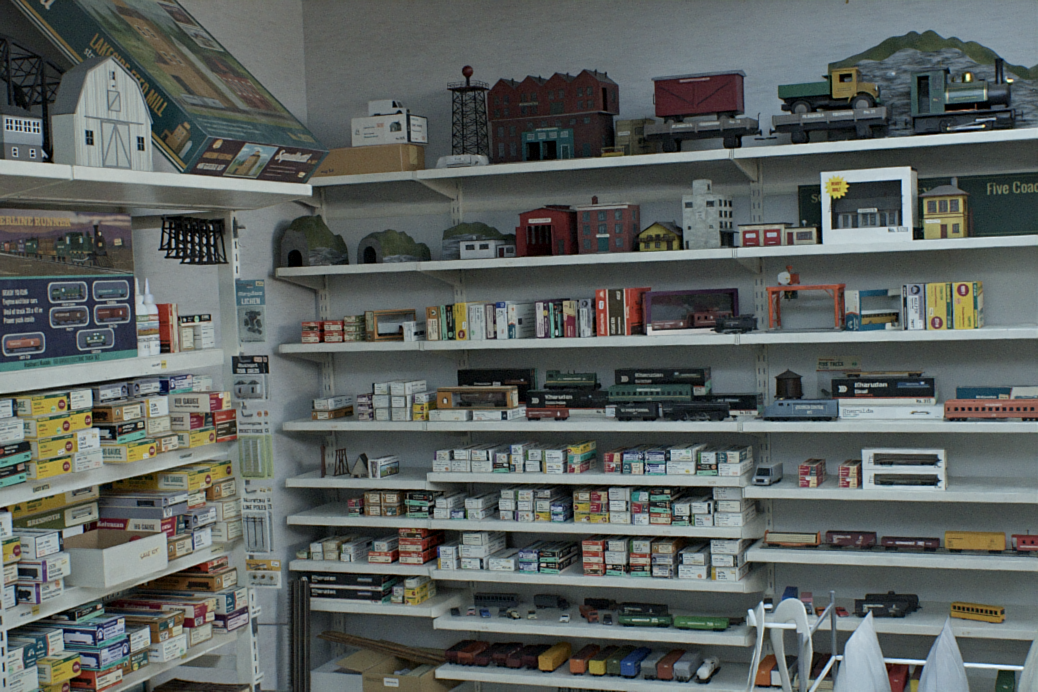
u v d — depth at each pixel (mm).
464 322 3780
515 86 3811
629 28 3840
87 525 3082
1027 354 3525
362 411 3908
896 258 3624
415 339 3859
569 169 3835
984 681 3554
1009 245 3275
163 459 3069
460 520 3814
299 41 4169
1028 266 3513
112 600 3240
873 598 3534
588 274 3917
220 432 3206
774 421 3514
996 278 3541
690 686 3609
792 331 3497
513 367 4011
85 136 2551
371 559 3929
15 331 2672
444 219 4061
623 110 3859
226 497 3253
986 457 3573
